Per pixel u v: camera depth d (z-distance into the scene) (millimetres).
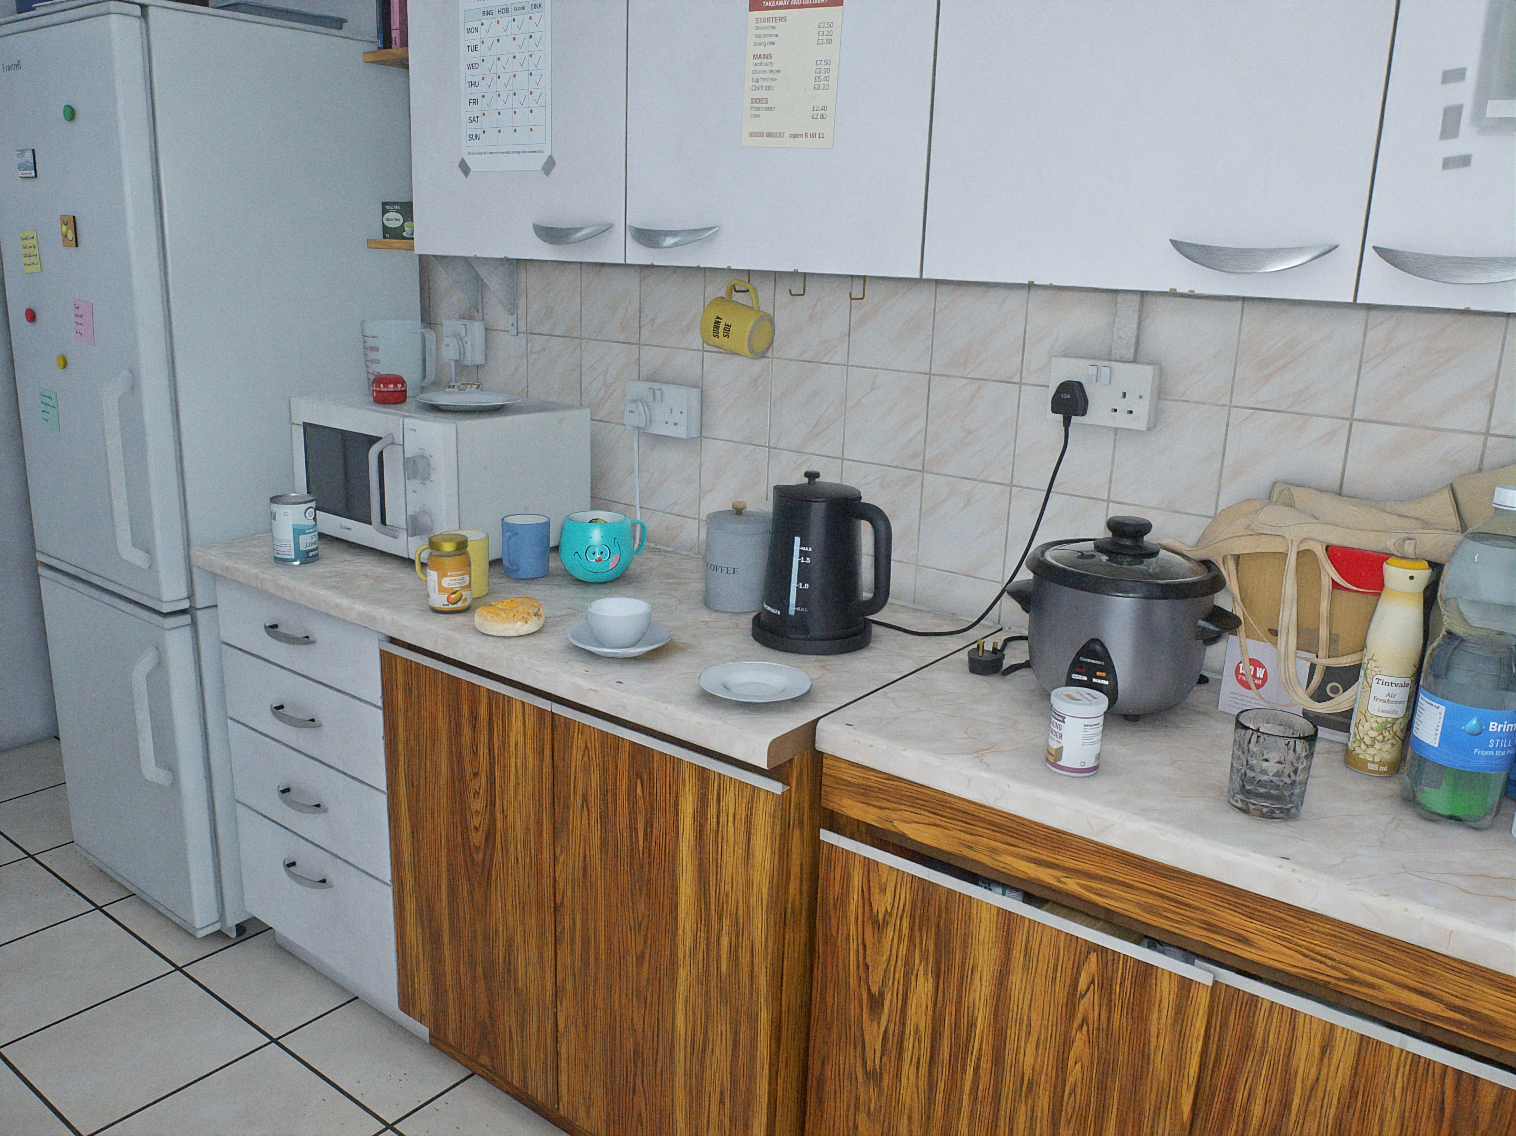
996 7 1362
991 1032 1411
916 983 1466
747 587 1879
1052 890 1420
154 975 2334
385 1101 2020
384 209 2324
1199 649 1459
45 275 2244
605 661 1648
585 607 1888
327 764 2100
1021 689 1599
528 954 1833
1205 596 1437
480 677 1772
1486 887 1118
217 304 2166
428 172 2006
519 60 1830
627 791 1626
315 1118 1973
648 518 2280
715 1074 1626
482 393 2212
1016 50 1358
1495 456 1415
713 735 1453
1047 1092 1378
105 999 2253
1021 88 1363
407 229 2286
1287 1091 1216
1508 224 1103
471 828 1861
